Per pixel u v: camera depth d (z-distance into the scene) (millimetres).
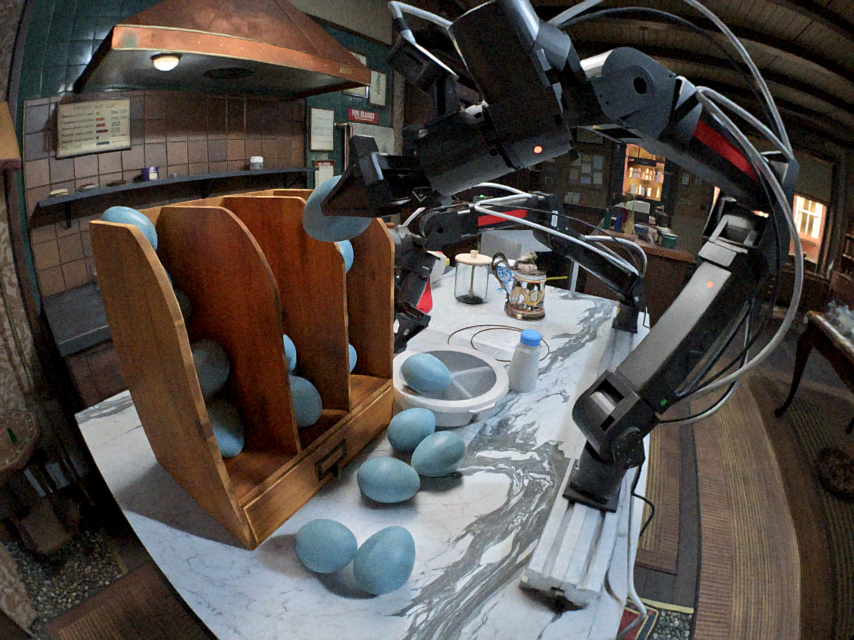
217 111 1390
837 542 655
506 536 379
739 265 283
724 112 3945
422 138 257
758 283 291
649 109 213
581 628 255
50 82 734
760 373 2227
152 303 252
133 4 873
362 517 405
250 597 285
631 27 2620
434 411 539
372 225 480
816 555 684
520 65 195
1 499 573
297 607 284
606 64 198
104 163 1034
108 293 325
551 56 193
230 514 324
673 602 828
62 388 1039
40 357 952
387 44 2206
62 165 887
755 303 3983
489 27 188
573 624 262
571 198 5760
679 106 215
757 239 270
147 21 667
